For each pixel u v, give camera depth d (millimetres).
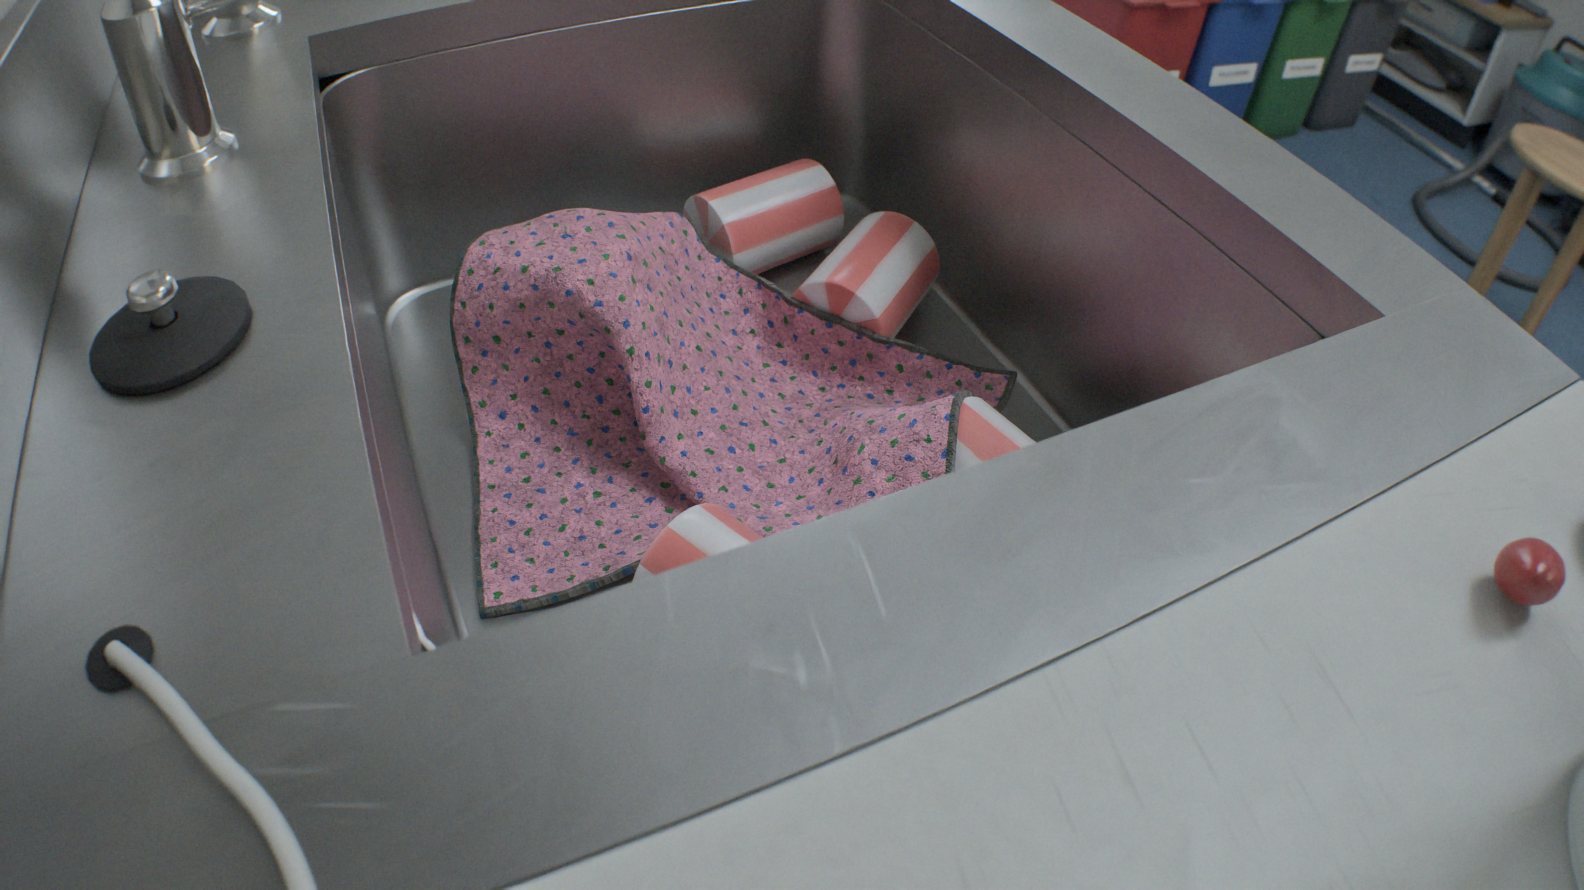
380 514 282
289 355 327
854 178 791
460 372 582
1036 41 557
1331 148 2438
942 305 712
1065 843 218
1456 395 344
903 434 530
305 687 236
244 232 383
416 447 588
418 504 518
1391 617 267
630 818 219
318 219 390
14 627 239
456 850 210
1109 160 514
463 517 551
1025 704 245
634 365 542
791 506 549
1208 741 238
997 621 263
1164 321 513
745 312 652
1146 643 259
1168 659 256
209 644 242
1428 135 2598
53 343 329
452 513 553
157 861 198
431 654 246
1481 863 211
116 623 244
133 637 238
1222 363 481
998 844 218
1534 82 2194
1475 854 213
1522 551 259
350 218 597
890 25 675
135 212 396
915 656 254
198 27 562
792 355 645
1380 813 222
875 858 215
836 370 639
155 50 374
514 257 555
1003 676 251
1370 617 267
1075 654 256
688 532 462
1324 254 408
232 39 540
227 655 241
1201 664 255
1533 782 227
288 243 377
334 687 237
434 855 208
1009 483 299
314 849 206
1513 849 213
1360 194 2261
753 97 723
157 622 246
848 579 271
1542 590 251
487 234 577
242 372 320
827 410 609
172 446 293
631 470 577
